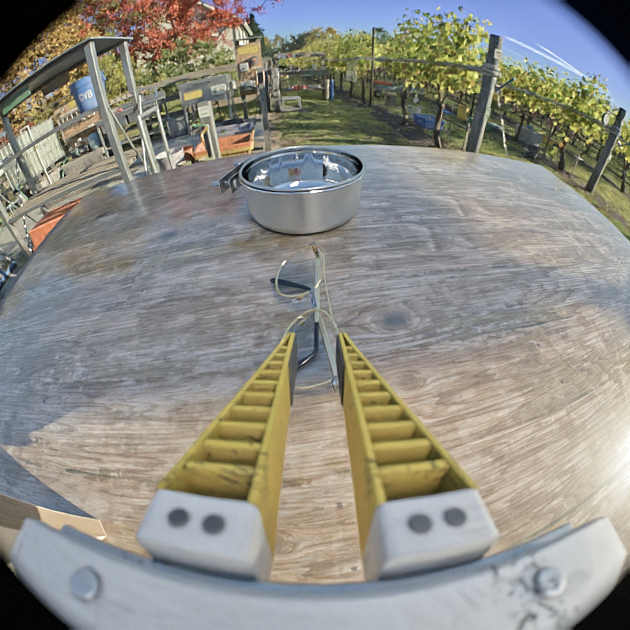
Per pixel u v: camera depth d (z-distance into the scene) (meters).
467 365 0.213
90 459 0.159
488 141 3.797
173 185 0.459
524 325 0.236
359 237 0.322
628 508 0.104
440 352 0.222
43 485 0.135
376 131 3.560
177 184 0.460
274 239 0.323
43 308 0.267
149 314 0.254
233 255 0.307
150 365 0.217
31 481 0.134
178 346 0.230
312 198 0.280
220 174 0.470
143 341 0.233
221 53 6.187
